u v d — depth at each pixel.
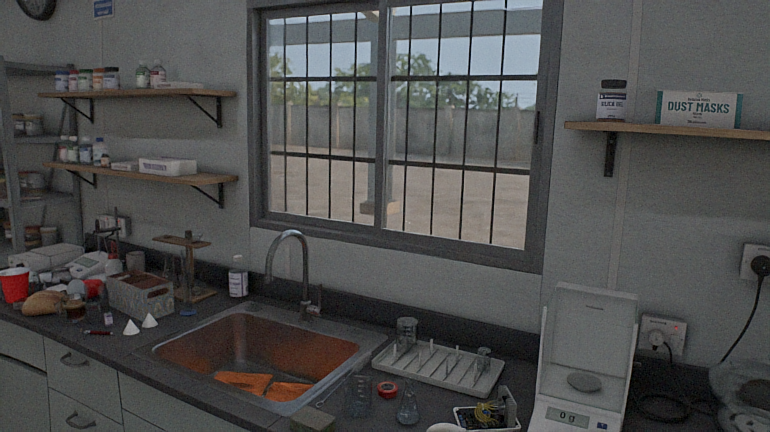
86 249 2.440
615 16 1.306
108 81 2.040
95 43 2.326
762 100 1.176
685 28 1.233
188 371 1.376
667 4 1.244
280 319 1.766
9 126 2.195
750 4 1.160
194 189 2.124
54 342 1.622
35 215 2.804
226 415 1.202
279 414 1.201
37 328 1.601
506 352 1.550
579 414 1.130
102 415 1.544
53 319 1.657
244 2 1.866
